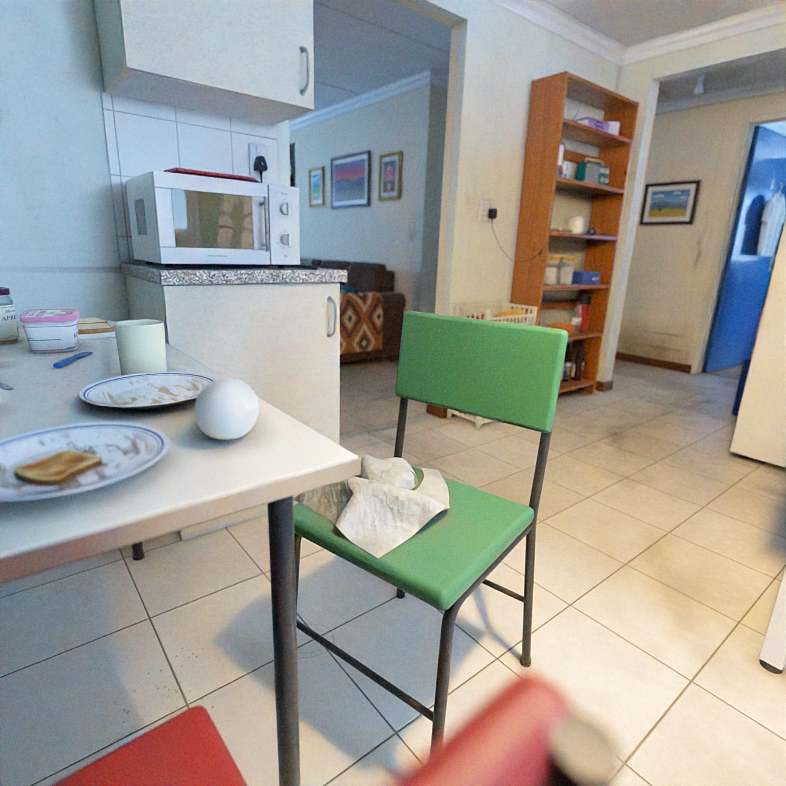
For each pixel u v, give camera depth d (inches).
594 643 51.19
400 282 173.15
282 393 67.80
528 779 5.65
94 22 61.18
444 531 36.64
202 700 43.29
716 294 166.86
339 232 198.15
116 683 44.66
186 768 19.50
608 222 132.68
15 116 58.71
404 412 48.97
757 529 74.12
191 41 56.93
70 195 63.80
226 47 59.34
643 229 180.12
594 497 82.24
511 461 95.38
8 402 28.53
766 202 168.49
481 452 99.19
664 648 50.85
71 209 64.21
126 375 32.23
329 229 203.53
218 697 43.63
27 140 59.90
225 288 59.50
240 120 74.22
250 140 75.81
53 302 65.38
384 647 49.74
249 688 44.62
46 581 57.61
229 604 54.94
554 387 38.81
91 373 35.31
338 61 141.49
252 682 45.24
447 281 110.88
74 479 19.13
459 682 45.99
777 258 89.09
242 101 65.11
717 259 163.12
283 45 63.37
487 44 100.56
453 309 112.68
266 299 63.09
